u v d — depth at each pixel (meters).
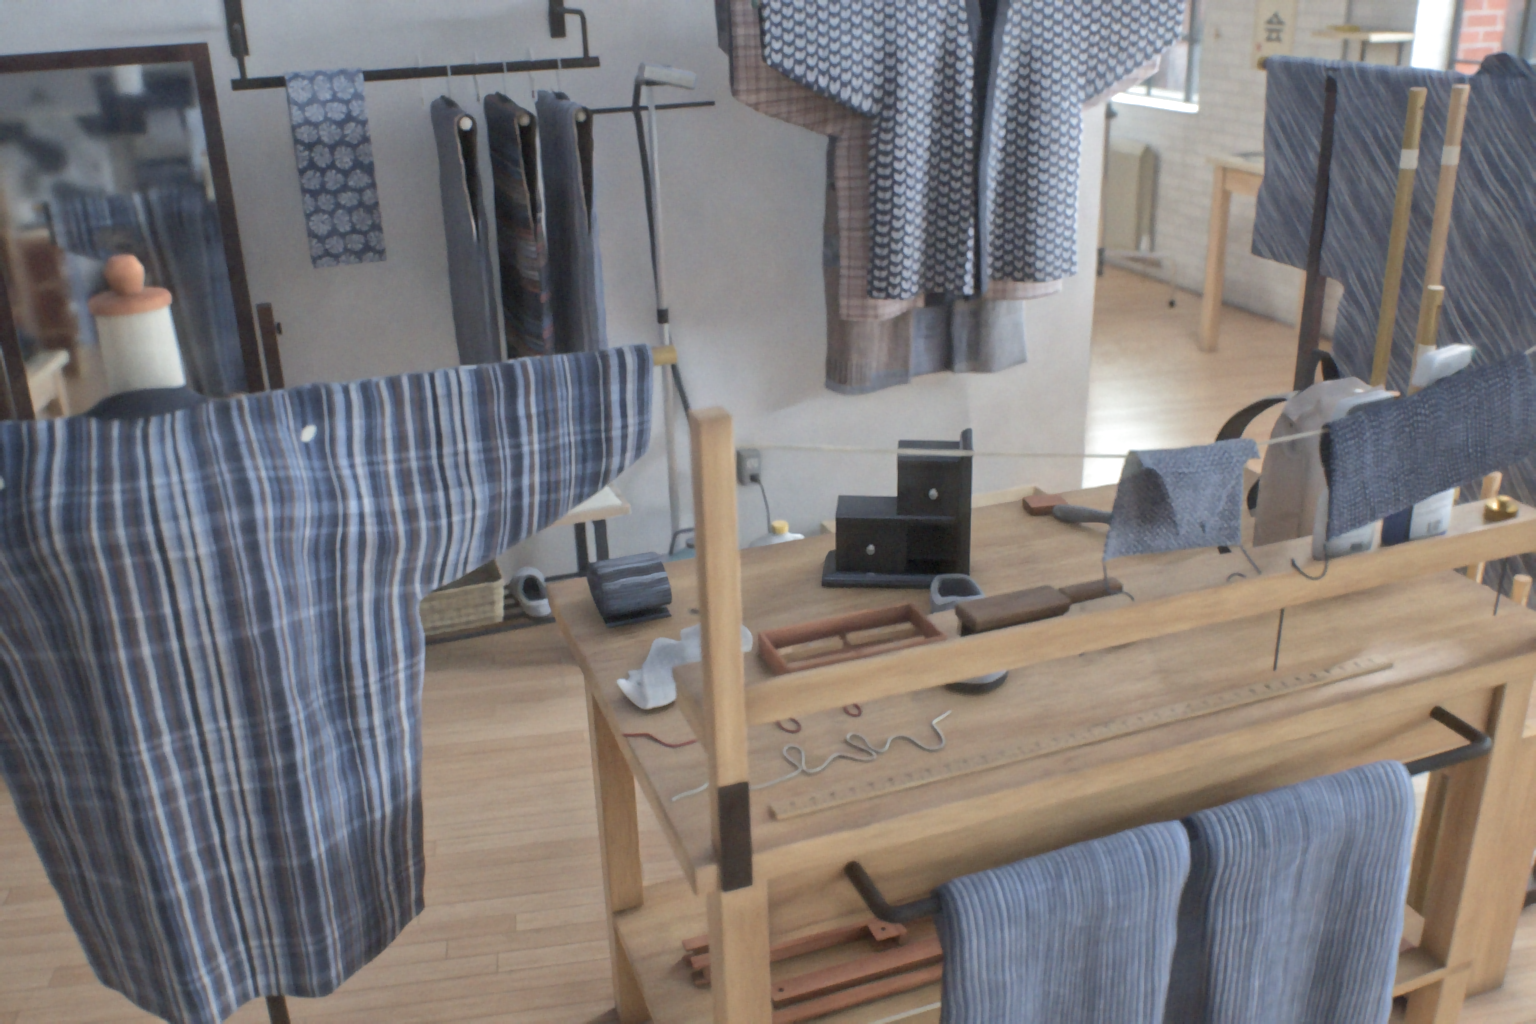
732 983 1.630
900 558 2.139
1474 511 1.935
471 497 1.620
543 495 1.678
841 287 3.700
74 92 2.933
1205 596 1.659
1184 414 5.517
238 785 1.554
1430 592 2.071
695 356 3.920
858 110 3.400
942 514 2.107
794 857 1.544
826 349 4.059
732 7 3.320
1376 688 1.812
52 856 1.616
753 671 1.568
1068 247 3.743
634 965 2.223
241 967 1.627
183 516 1.425
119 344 1.463
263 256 3.414
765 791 1.636
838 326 3.894
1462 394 1.713
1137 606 1.626
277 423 1.512
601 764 2.236
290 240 3.423
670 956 2.241
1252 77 6.691
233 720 1.524
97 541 1.403
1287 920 1.767
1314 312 3.065
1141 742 1.710
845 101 3.376
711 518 1.356
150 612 1.444
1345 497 1.692
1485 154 2.535
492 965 2.611
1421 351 2.215
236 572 1.474
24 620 1.462
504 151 3.186
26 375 3.055
